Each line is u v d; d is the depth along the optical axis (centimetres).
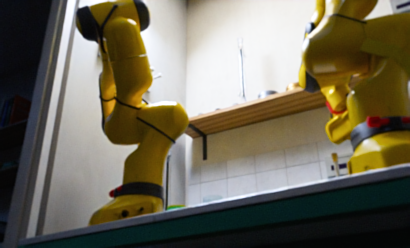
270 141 192.8
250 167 192.3
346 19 81.3
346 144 173.1
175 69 227.0
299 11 213.8
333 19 82.0
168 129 107.5
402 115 69.8
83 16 109.6
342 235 87.6
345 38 79.0
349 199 53.9
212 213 66.2
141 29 117.2
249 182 189.5
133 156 105.2
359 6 84.6
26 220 121.9
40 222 126.8
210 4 250.7
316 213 55.9
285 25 214.9
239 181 192.4
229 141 204.6
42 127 136.0
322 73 83.0
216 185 197.9
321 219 57.0
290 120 191.7
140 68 107.5
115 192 101.8
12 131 273.6
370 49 76.2
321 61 81.1
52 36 153.1
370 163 64.5
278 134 192.1
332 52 79.7
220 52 231.1
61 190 134.8
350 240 86.9
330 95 137.7
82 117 151.6
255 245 98.7
